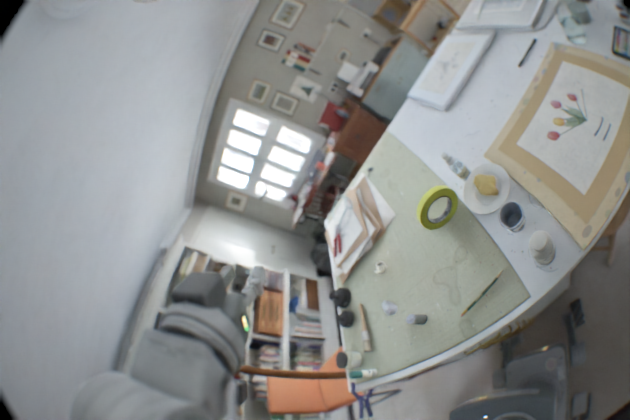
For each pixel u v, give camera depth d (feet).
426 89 2.397
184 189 8.483
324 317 8.051
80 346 1.829
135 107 2.785
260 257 10.201
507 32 1.148
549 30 0.619
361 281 2.622
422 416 3.140
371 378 1.788
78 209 1.982
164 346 0.281
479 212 1.388
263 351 6.339
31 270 0.823
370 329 2.135
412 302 1.779
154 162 4.695
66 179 1.521
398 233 2.301
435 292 1.592
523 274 0.948
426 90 2.395
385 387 4.532
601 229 0.466
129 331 4.580
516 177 1.130
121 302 4.107
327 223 4.270
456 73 1.880
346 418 4.972
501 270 1.115
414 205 2.197
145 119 3.369
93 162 2.126
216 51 5.019
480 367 2.716
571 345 0.953
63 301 1.555
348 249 2.952
